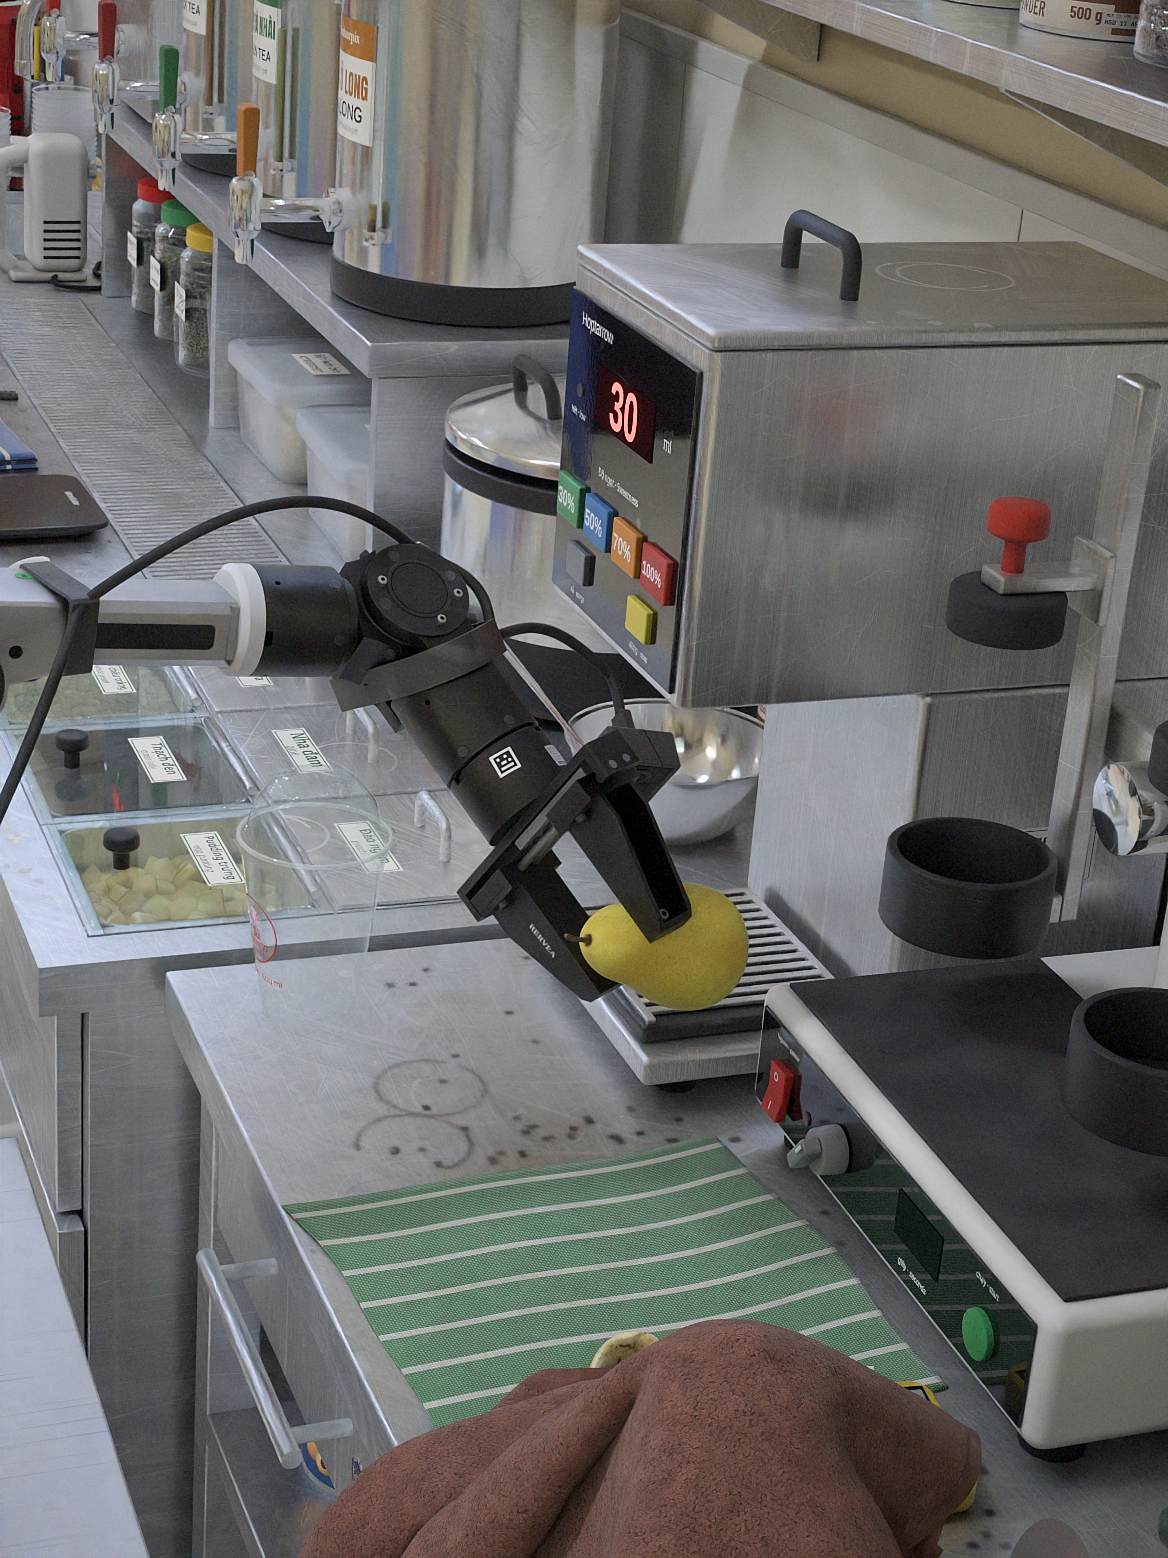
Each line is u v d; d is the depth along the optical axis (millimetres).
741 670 1516
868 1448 1133
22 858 1863
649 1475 1086
